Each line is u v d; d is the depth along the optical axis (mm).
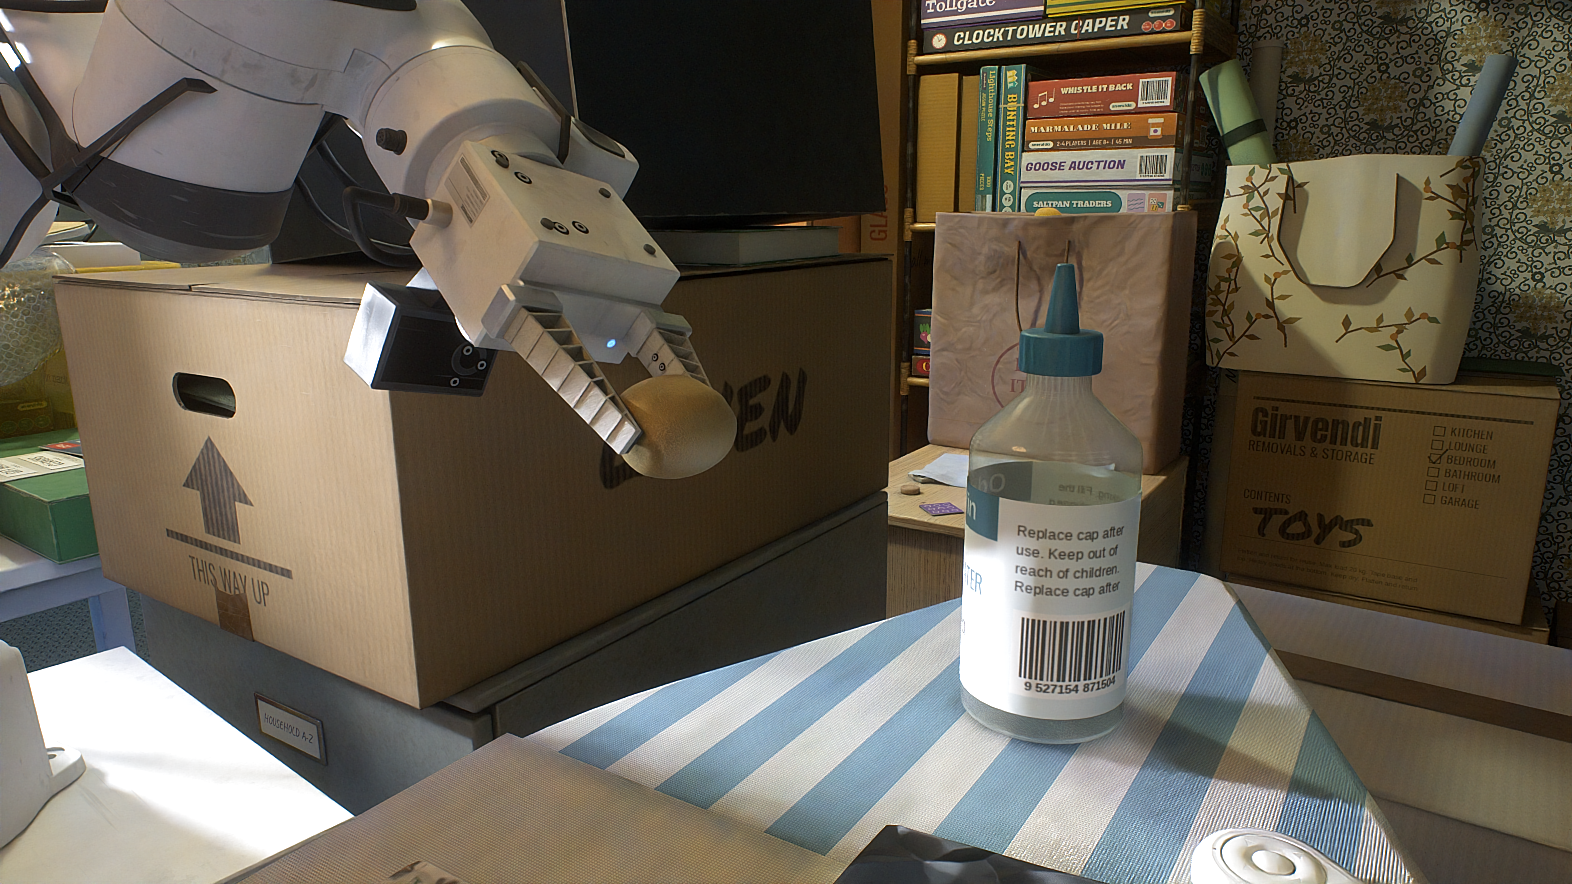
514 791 341
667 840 314
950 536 1439
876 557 1196
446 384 529
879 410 1173
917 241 2164
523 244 415
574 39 743
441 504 676
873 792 342
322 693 807
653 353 466
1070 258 1694
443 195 449
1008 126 1903
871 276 1118
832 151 1032
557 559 772
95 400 869
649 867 302
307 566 728
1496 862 641
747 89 914
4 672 532
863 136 1081
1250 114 1700
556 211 443
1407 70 1818
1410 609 1654
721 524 943
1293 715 391
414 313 495
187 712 647
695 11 852
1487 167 1783
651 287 471
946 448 1878
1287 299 1671
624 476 824
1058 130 1856
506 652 741
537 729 755
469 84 470
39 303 1284
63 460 1067
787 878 296
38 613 2690
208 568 812
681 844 312
